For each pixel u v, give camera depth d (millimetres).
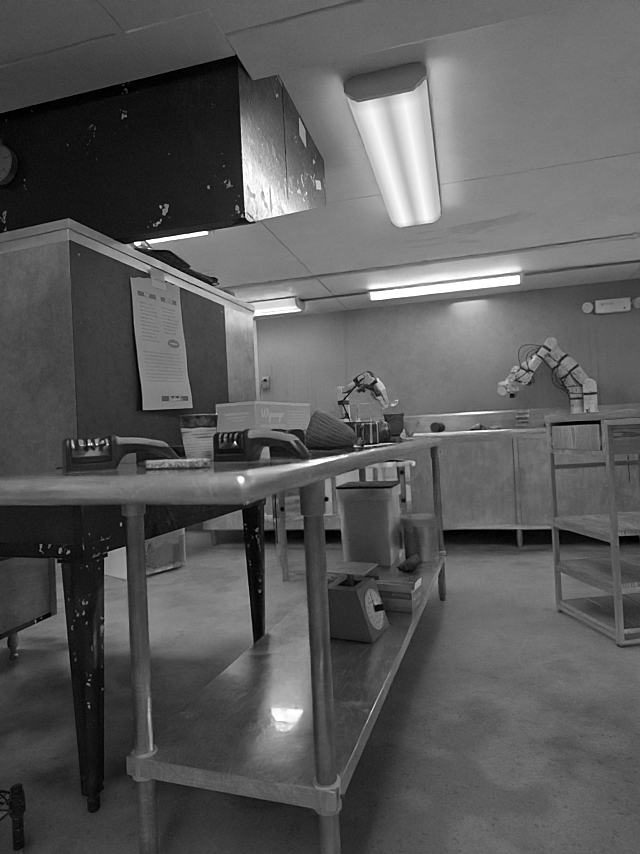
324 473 1018
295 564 4005
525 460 4145
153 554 3881
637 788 1392
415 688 1990
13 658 2449
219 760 1145
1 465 1454
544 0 1293
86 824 1360
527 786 1421
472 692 1939
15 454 1438
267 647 1749
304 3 1273
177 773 1135
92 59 1415
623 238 3515
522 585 3200
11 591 2346
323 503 1051
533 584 3209
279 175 1749
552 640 2368
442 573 2980
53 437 1396
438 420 5030
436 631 2540
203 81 1474
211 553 4541
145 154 1520
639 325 4625
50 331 1398
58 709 1965
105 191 1554
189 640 2582
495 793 1400
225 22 1319
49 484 828
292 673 1548
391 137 2068
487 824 1292
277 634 1859
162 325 1724
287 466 869
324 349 5341
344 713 1312
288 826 1318
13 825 1242
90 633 1392
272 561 4138
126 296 1574
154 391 1656
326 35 1371
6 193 1643
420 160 2256
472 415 4952
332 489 3598
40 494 830
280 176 1758
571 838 1236
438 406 5058
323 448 1423
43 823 1371
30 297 1419
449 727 1719
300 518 3599
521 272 4244
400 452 1779
